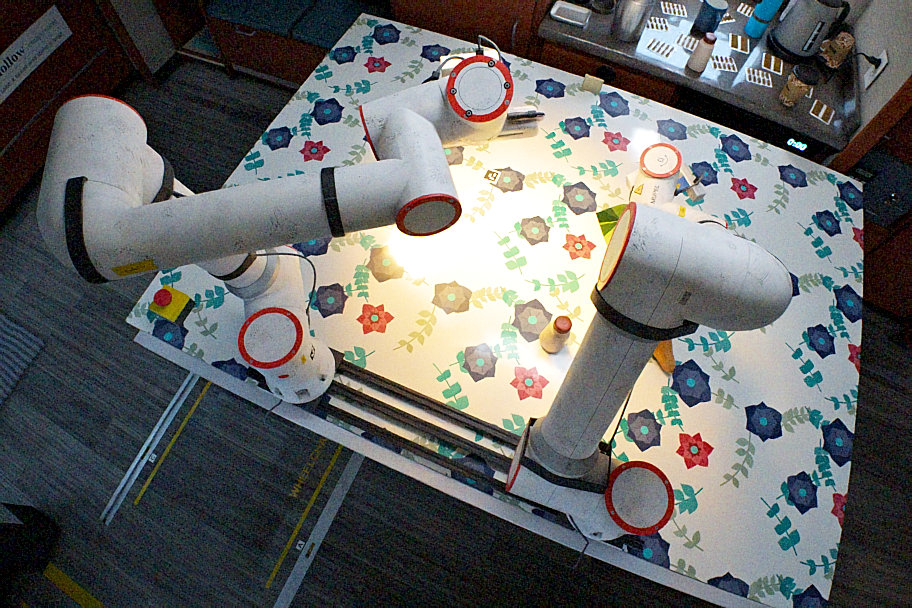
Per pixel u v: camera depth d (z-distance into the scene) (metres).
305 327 0.903
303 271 1.170
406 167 0.534
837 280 1.185
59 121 0.530
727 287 0.520
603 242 1.217
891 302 1.904
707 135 1.381
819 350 1.103
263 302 0.877
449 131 0.587
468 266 1.183
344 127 1.364
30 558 1.491
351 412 1.030
